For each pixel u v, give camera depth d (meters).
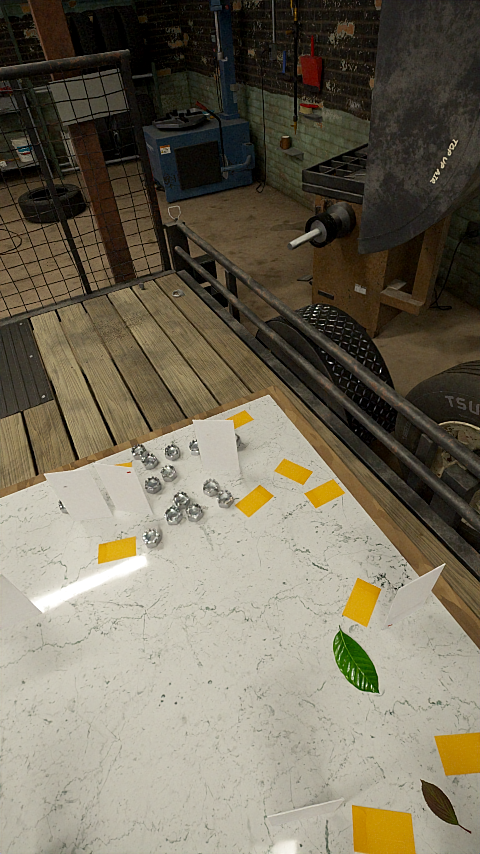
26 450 1.571
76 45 5.220
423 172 1.468
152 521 1.299
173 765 0.884
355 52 3.022
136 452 1.494
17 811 0.852
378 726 0.904
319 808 0.696
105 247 2.382
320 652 1.012
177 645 1.046
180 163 4.413
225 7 3.611
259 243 3.773
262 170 4.882
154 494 1.369
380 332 2.704
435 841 0.779
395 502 1.299
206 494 1.349
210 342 1.968
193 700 0.963
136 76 5.326
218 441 1.320
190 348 1.943
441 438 1.130
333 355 1.431
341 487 1.334
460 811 0.804
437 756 0.862
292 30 3.434
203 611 1.099
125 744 0.915
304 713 0.930
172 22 5.574
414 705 0.925
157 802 0.845
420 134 1.411
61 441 1.589
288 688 0.965
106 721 0.947
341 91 3.278
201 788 0.855
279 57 3.862
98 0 5.178
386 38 1.335
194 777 0.868
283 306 1.639
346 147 3.442
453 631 1.022
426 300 2.239
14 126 5.595
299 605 1.091
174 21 5.574
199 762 0.884
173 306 2.216
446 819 0.796
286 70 3.834
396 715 0.915
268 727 0.917
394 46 1.331
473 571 1.138
